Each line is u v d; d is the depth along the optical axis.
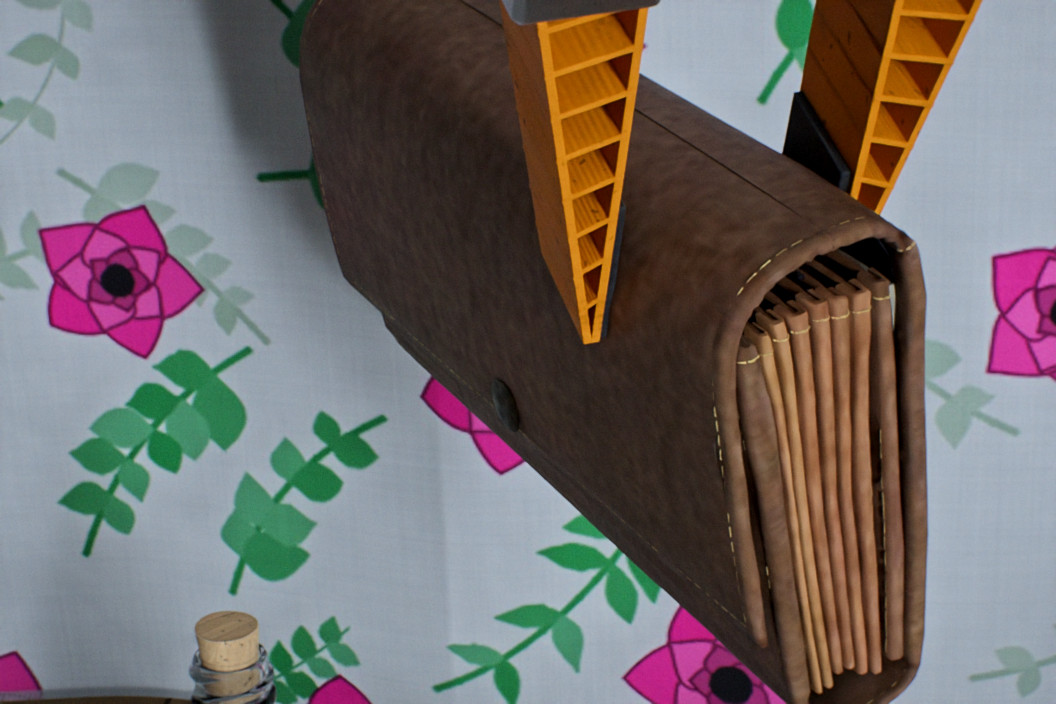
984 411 0.647
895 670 0.473
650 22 0.626
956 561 0.666
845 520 0.448
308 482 0.697
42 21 0.655
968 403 0.647
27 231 0.680
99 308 0.690
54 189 0.675
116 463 0.711
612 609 0.698
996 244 0.627
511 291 0.489
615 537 0.513
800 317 0.423
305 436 0.692
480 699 0.709
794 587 0.446
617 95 0.409
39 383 0.700
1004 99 0.611
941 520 0.662
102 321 0.692
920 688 0.684
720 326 0.418
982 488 0.656
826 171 0.449
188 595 0.726
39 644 0.736
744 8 0.620
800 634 0.452
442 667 0.706
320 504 0.699
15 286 0.687
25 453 0.709
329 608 0.712
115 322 0.692
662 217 0.439
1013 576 0.667
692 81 0.631
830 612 0.455
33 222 0.679
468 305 0.514
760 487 0.433
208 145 0.664
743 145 0.451
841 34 0.437
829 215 0.424
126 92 0.662
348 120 0.542
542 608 0.696
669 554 0.467
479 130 0.491
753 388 0.422
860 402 0.437
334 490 0.695
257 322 0.682
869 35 0.426
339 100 0.545
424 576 0.696
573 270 0.437
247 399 0.693
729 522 0.436
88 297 0.689
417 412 0.675
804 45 0.620
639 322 0.440
